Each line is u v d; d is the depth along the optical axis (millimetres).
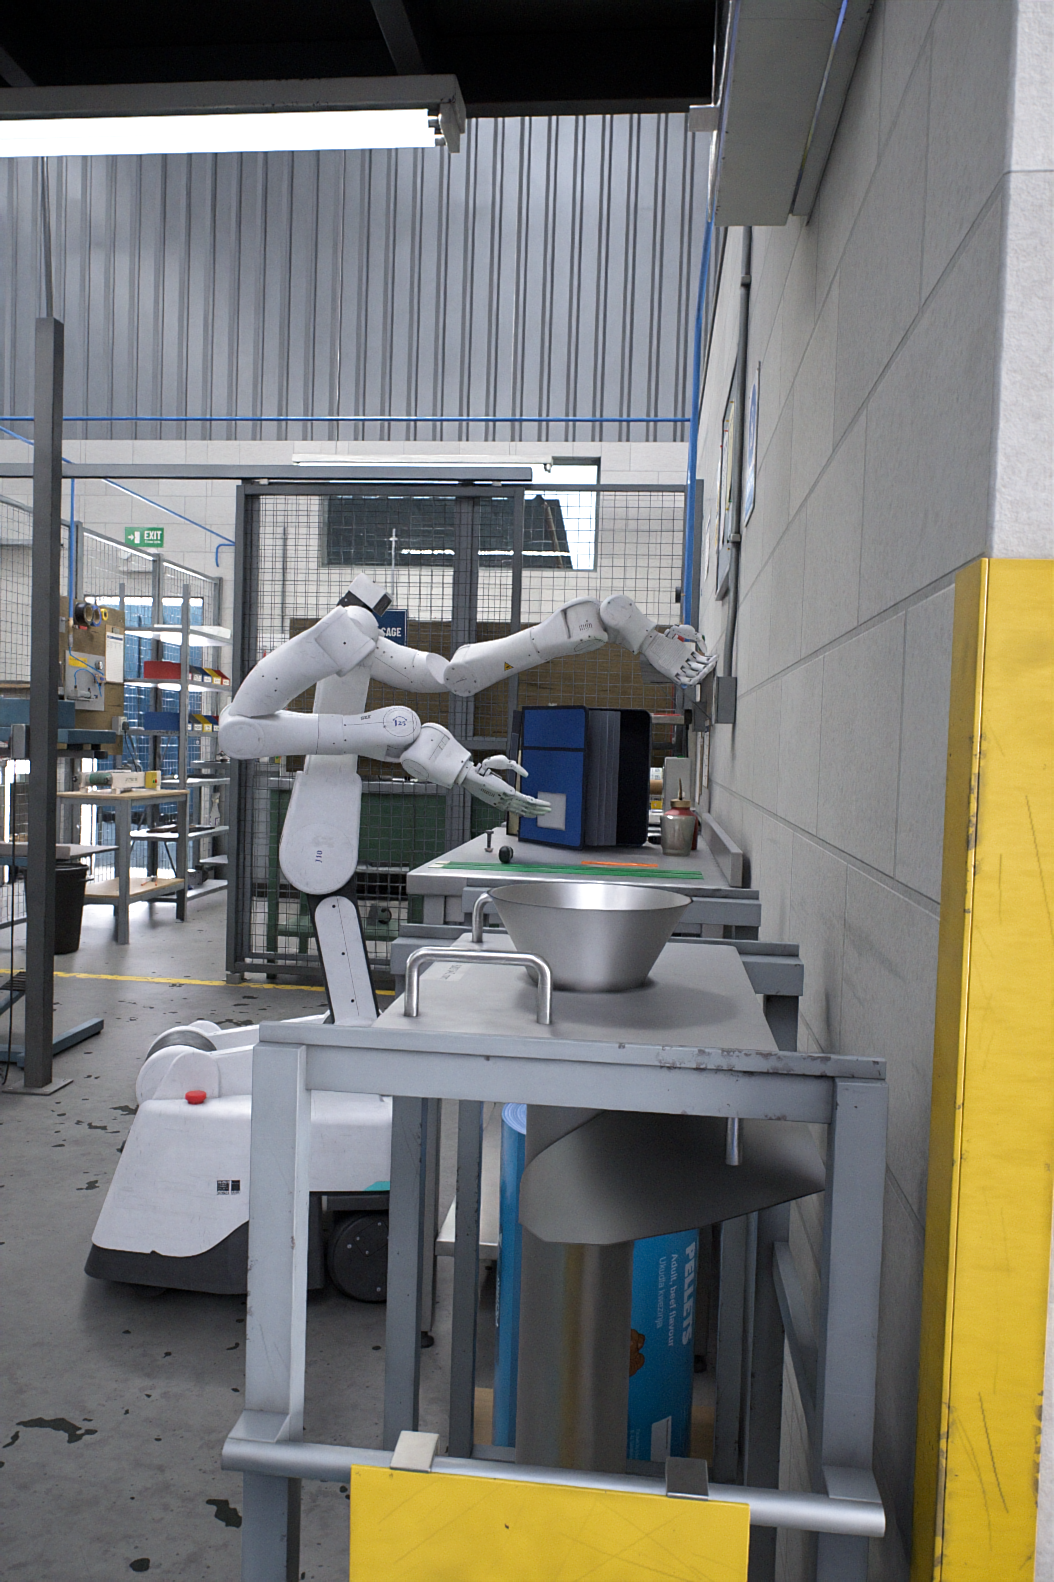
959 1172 643
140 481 8541
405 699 5056
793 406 1608
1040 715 629
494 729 5151
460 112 2010
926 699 761
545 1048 720
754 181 1400
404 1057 734
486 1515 679
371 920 5500
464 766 2303
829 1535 701
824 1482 685
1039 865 632
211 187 8543
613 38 2069
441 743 2307
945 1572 651
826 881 1157
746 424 2511
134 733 6879
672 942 1123
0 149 2126
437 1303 2286
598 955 868
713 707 2564
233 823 5139
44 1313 2197
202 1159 2217
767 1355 1117
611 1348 905
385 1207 2233
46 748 3505
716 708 2523
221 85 2002
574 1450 899
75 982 5074
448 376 8368
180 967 5470
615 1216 816
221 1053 2339
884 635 908
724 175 1388
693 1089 715
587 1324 895
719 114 1262
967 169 705
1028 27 621
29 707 3810
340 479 5078
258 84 1995
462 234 8321
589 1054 717
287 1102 728
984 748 633
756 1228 1120
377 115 1986
